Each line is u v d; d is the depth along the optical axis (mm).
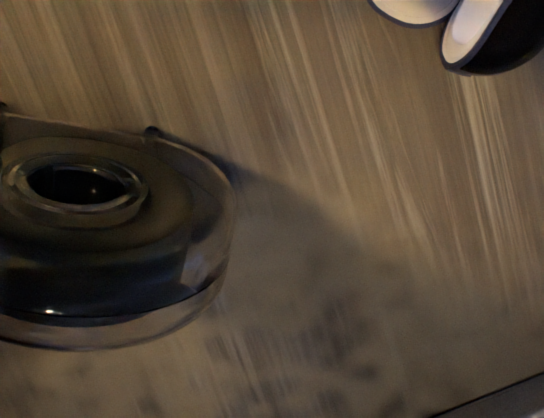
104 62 274
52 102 280
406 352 312
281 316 308
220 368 316
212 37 270
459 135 280
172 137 283
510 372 314
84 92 279
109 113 281
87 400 325
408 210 291
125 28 270
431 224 292
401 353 311
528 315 304
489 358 312
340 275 300
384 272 300
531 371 313
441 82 273
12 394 325
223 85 276
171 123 282
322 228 293
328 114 279
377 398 320
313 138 282
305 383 318
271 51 271
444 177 286
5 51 274
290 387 319
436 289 301
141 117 281
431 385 317
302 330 310
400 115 278
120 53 273
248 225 294
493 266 298
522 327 306
